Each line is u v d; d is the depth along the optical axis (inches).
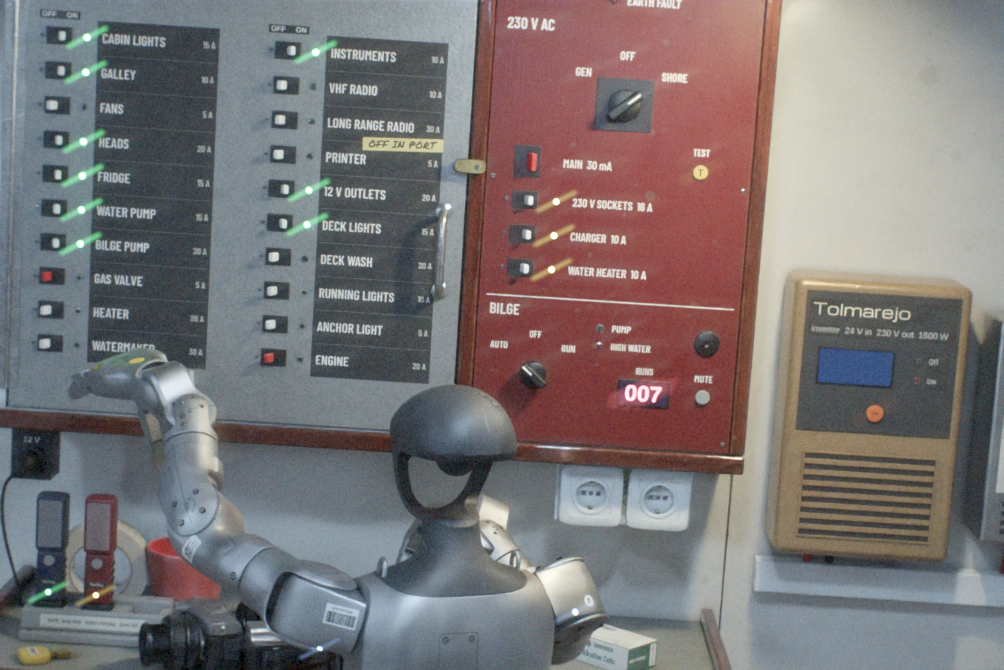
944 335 97.40
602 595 104.02
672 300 94.78
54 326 95.19
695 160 93.78
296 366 95.39
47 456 97.11
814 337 97.48
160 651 88.82
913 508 98.73
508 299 94.83
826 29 99.59
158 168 94.02
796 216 101.00
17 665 89.77
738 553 103.63
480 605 75.22
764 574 102.49
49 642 93.42
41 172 94.10
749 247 94.22
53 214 94.33
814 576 102.49
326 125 93.66
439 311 94.95
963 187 100.71
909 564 103.65
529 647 76.15
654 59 93.10
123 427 95.58
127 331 95.19
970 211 100.89
